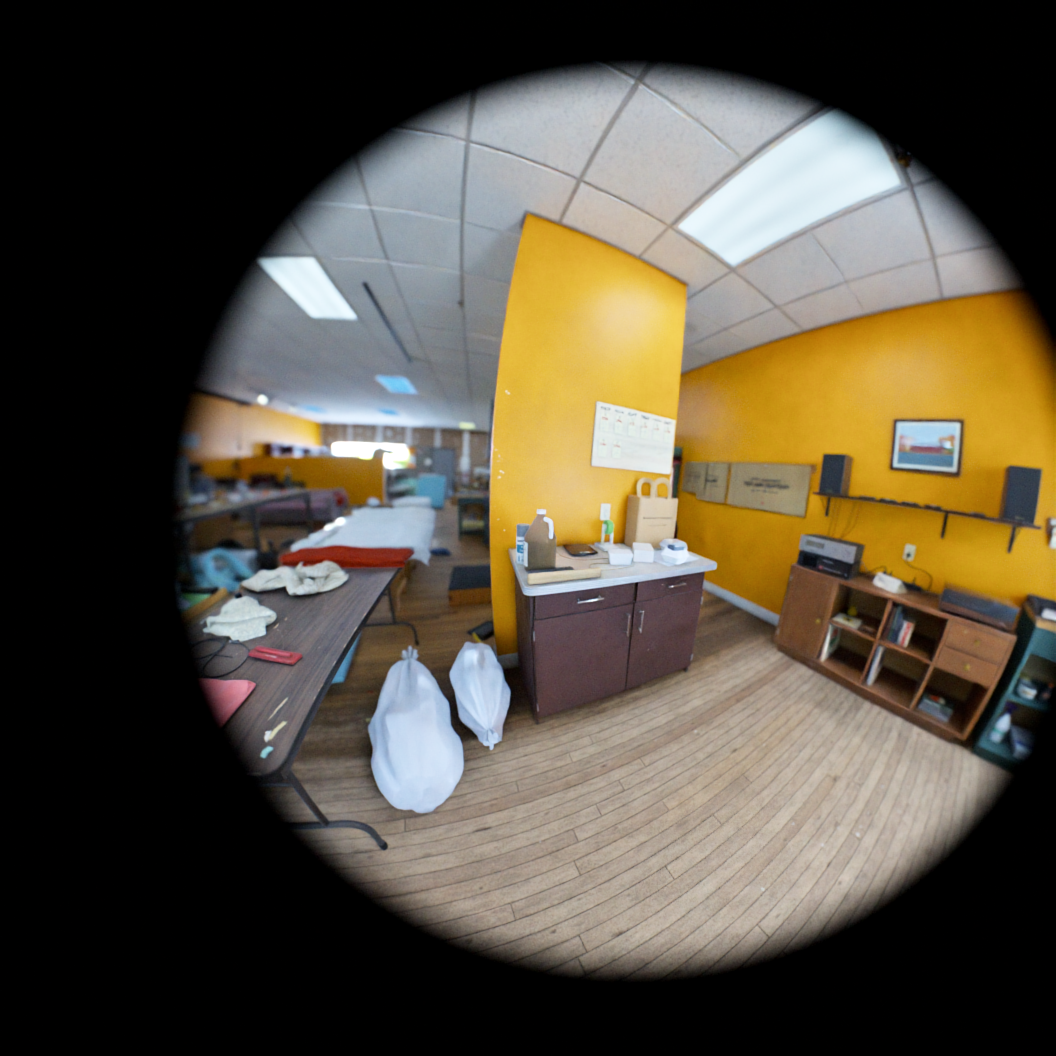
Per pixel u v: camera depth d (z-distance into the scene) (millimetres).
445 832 637
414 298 1903
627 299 1627
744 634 2370
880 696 1347
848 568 1645
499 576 1553
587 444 1695
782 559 2520
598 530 1849
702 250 1449
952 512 1169
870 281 1306
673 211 1155
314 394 4299
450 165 754
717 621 2599
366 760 794
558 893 524
